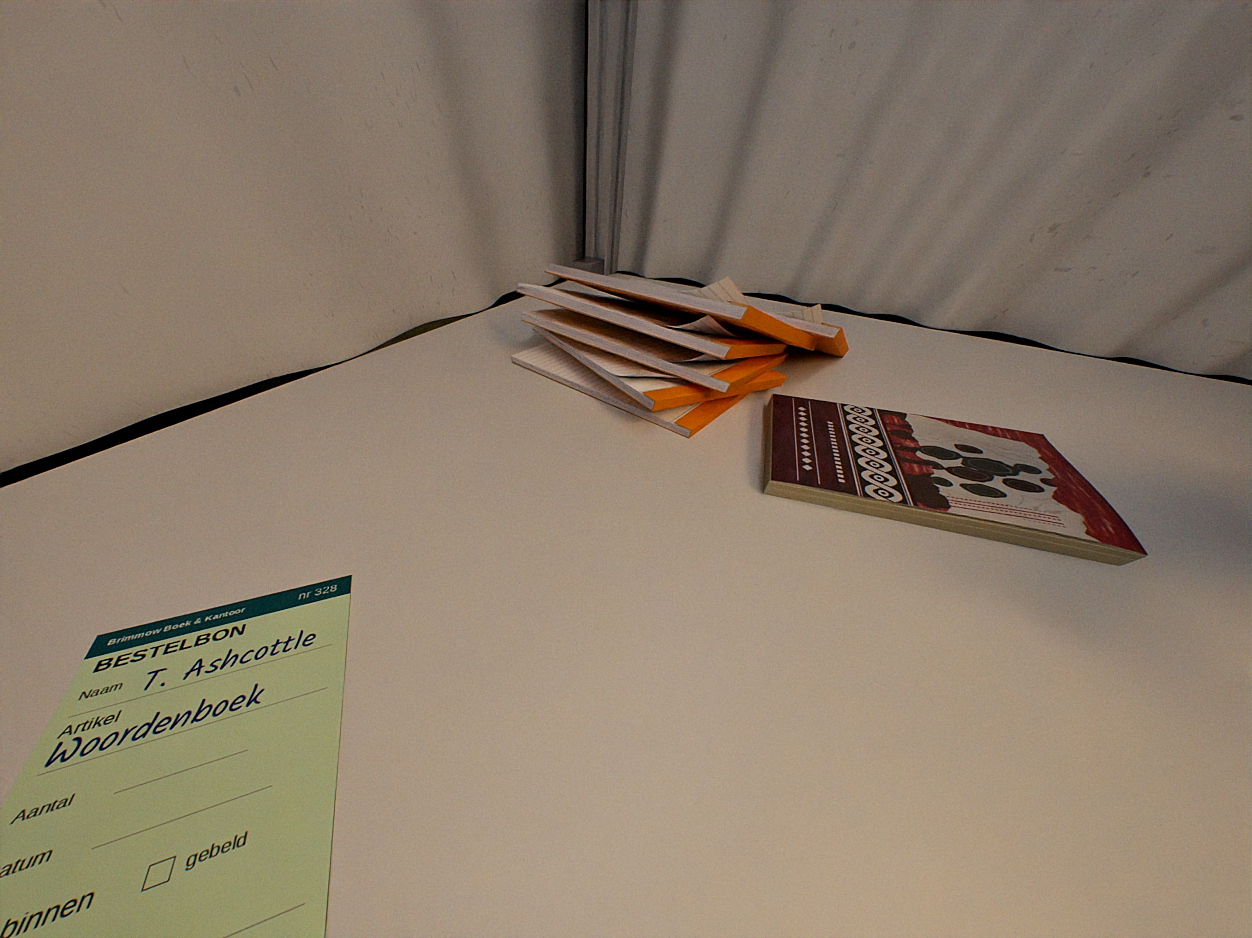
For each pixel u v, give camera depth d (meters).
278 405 0.340
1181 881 0.133
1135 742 0.164
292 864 0.130
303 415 0.330
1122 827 0.143
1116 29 0.333
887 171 0.455
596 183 0.567
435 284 0.468
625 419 0.338
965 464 0.275
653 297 0.290
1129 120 0.348
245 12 0.254
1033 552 0.239
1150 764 0.158
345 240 0.364
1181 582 0.225
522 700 0.170
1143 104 0.340
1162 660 0.191
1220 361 0.423
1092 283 0.442
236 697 0.167
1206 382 0.423
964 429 0.312
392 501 0.257
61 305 0.257
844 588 0.216
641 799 0.146
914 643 0.194
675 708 0.169
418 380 0.380
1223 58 0.314
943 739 0.163
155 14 0.222
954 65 0.383
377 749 0.155
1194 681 0.183
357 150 0.345
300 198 0.318
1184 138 0.355
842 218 0.499
